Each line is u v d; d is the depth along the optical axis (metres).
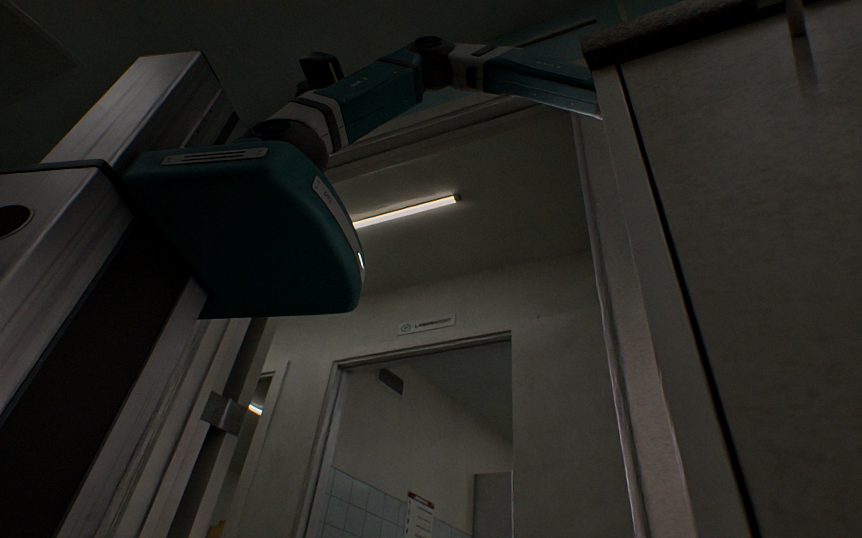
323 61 1.228
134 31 2.200
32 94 2.448
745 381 0.269
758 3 0.408
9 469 0.525
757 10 0.461
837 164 0.333
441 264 3.208
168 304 0.760
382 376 3.787
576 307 2.804
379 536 3.251
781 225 0.320
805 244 0.306
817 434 0.242
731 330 0.289
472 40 2.153
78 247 0.624
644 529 0.820
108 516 1.232
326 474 2.837
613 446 2.145
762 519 0.229
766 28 0.450
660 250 0.342
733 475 0.245
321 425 2.933
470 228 2.963
